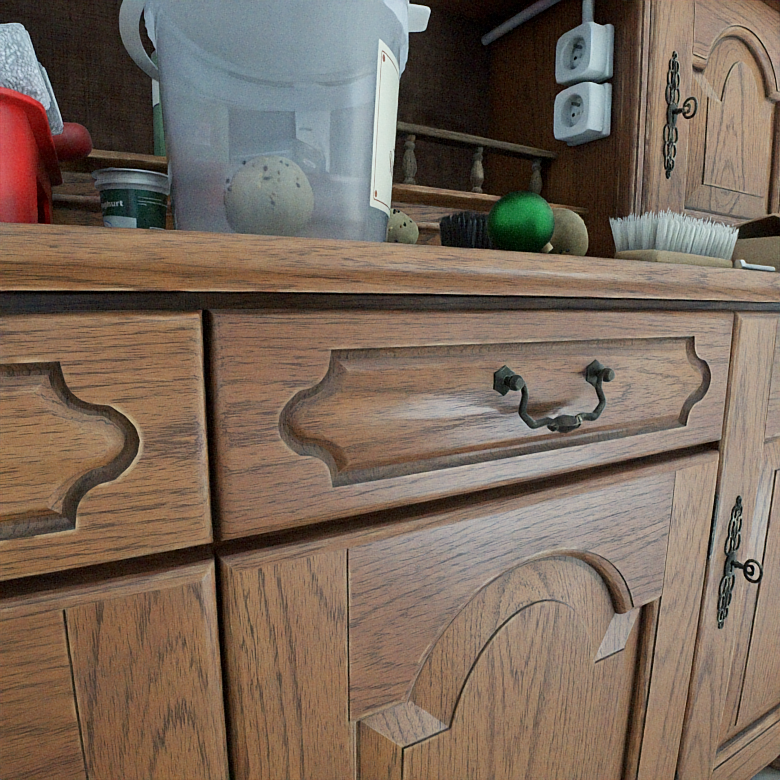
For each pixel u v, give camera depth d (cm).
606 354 44.6
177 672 30.9
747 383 55.8
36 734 27.6
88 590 28.2
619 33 68.3
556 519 44.3
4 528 26.2
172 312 28.4
